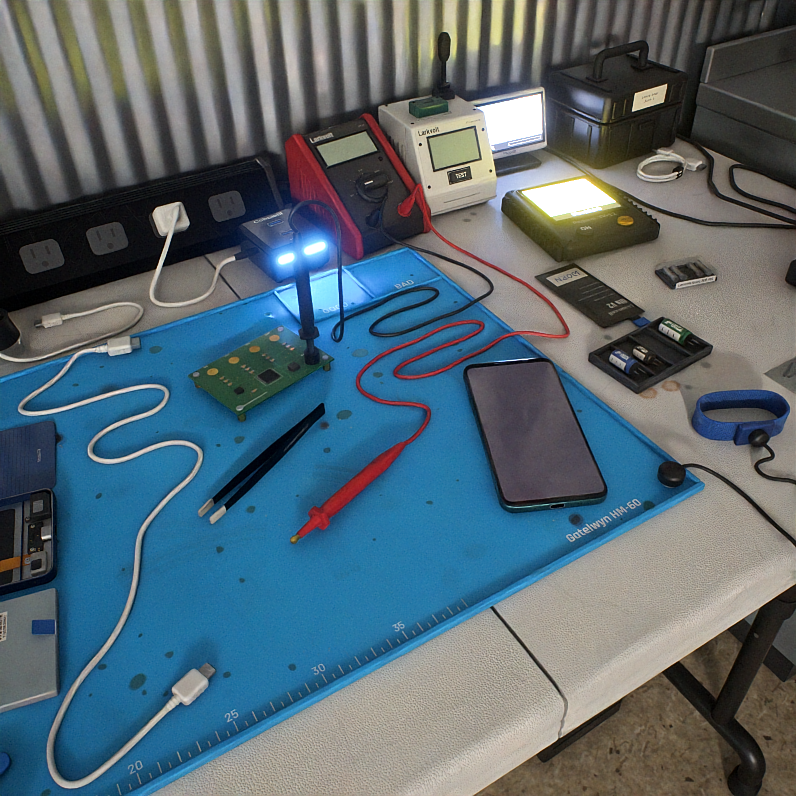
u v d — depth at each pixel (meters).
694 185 0.854
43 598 0.453
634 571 0.468
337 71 0.822
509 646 0.432
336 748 0.391
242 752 0.391
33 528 0.496
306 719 0.403
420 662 0.426
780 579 0.489
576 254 0.729
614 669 0.424
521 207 0.785
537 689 0.413
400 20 0.827
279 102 0.805
